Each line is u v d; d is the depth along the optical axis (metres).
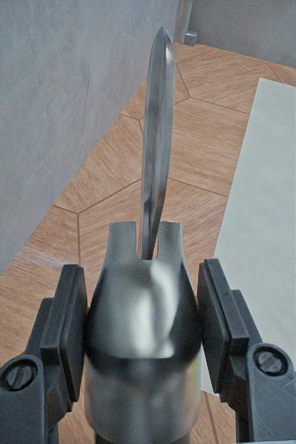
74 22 0.378
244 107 0.703
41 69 0.346
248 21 0.803
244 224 0.495
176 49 0.843
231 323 0.095
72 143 0.477
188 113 0.666
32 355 0.088
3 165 0.336
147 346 0.106
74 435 0.309
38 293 0.393
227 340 0.093
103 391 0.110
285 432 0.071
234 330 0.092
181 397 0.111
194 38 0.848
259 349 0.091
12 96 0.315
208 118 0.663
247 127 0.656
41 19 0.319
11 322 0.368
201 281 0.122
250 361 0.086
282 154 0.612
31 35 0.313
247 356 0.088
